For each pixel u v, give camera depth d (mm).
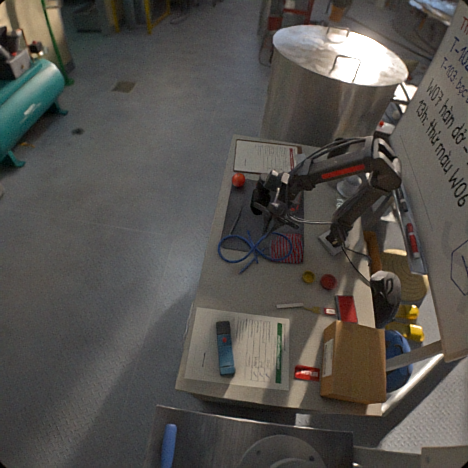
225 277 948
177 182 2192
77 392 1332
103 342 1488
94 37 3714
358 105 1326
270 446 588
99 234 1872
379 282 1430
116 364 1431
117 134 2472
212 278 943
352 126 1432
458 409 1384
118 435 1245
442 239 733
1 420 1196
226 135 2568
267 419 1340
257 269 975
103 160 2273
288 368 799
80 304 1594
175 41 3713
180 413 624
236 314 879
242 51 3649
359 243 1070
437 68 821
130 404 1329
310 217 1125
